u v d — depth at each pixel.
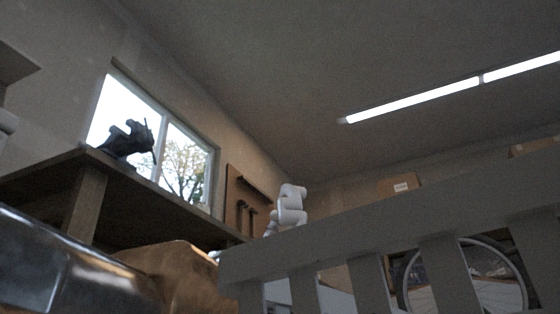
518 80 3.320
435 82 3.304
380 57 3.031
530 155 0.144
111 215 1.581
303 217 2.163
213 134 3.209
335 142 4.050
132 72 2.475
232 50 2.915
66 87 1.964
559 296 0.128
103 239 1.815
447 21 2.755
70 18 2.110
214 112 3.324
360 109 3.544
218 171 3.146
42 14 1.947
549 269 0.132
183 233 1.785
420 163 4.326
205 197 3.006
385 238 0.167
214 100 3.382
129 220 1.632
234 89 3.289
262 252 0.209
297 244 0.196
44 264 0.454
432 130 3.923
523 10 2.697
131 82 2.523
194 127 3.006
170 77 2.849
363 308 0.168
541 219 0.139
